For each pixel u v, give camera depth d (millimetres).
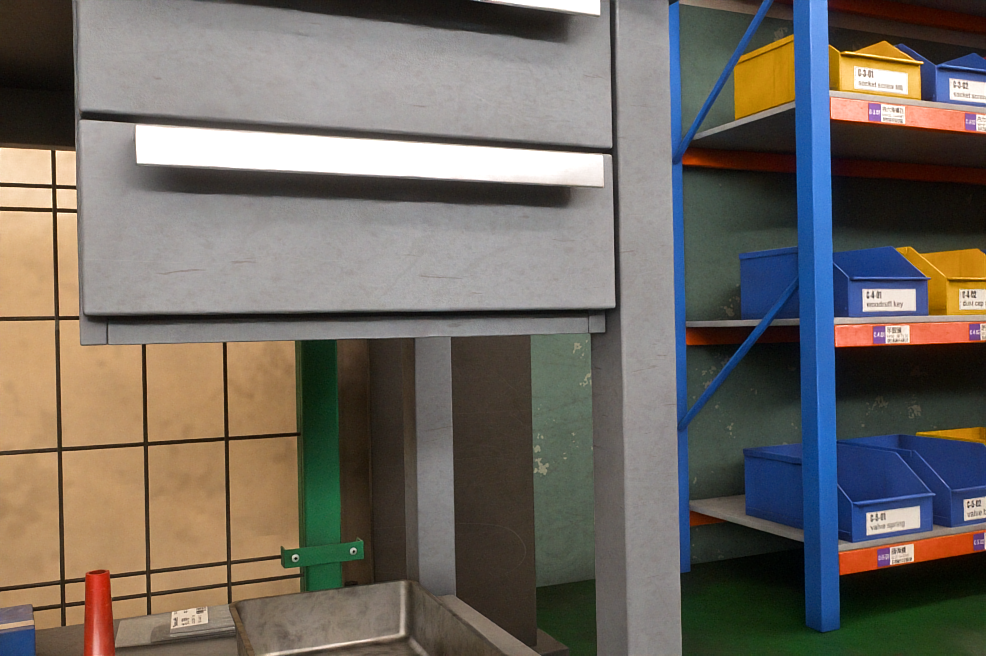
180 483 1569
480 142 662
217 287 579
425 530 1143
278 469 1637
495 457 1396
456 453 1370
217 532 1594
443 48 641
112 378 1526
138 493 1542
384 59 624
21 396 1471
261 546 1625
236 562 1160
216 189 579
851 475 1785
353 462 1694
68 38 818
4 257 1462
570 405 1847
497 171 620
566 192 680
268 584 1630
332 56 609
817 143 1513
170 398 1563
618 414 706
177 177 569
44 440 1485
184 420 1572
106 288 552
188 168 572
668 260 716
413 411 1145
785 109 1622
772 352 2055
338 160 576
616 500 711
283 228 596
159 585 1556
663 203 714
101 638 652
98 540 1517
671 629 715
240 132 552
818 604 1518
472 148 613
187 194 572
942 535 1629
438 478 1150
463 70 647
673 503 716
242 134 552
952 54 2291
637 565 703
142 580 1545
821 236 1515
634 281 703
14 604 1467
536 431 1816
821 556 1512
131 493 1538
